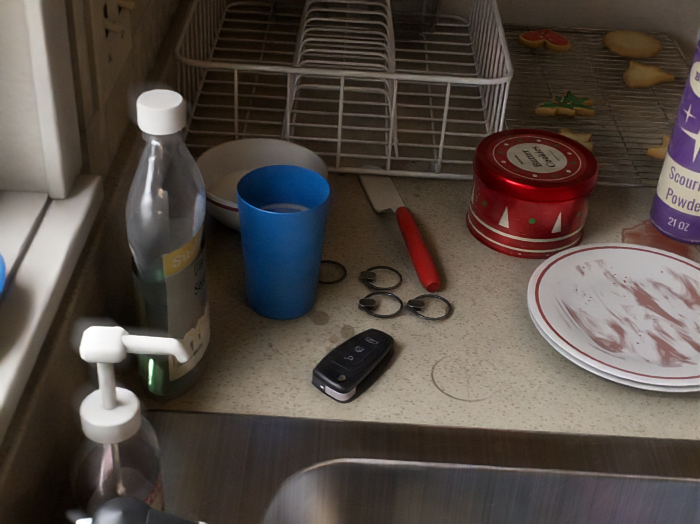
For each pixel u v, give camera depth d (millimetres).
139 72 922
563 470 719
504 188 905
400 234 957
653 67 1235
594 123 1164
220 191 957
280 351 812
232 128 1107
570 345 804
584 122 1164
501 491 726
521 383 796
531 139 966
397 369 802
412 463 717
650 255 915
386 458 718
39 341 585
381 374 796
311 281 832
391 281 896
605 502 730
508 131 975
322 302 866
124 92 865
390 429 742
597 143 1125
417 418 758
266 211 774
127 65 870
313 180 829
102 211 776
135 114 905
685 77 1239
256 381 782
